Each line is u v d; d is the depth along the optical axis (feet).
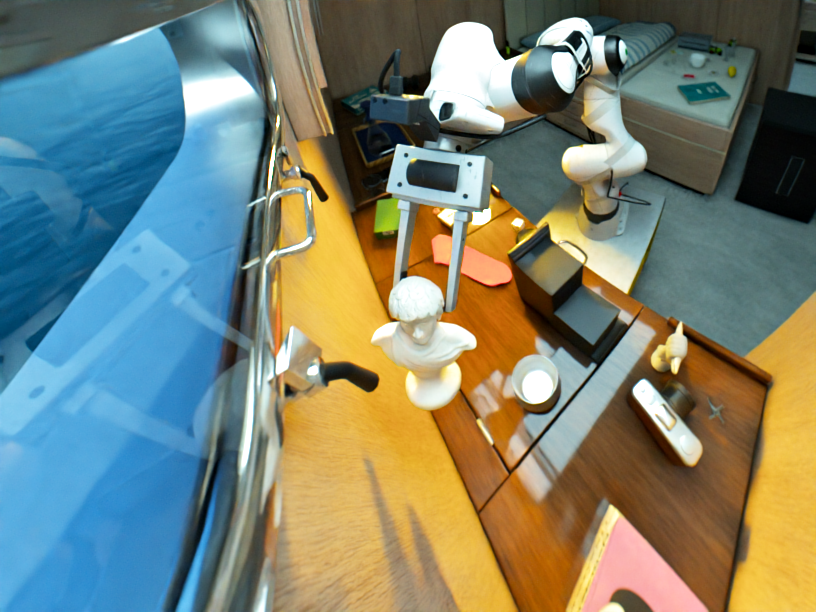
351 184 2.878
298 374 0.187
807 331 0.627
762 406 0.515
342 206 1.820
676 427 0.479
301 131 1.307
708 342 0.894
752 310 2.063
